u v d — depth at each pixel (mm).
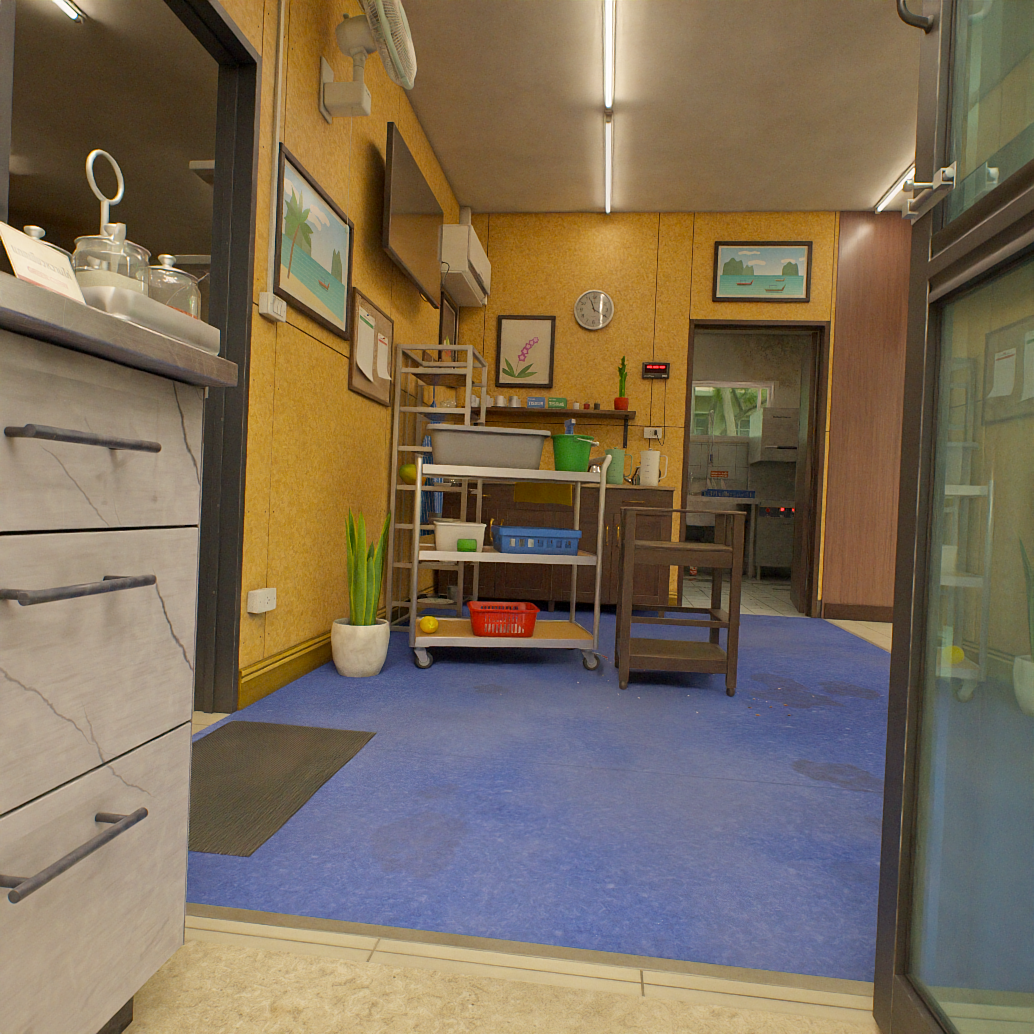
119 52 3427
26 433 587
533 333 5098
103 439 665
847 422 4854
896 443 4816
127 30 3259
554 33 3158
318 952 1066
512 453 3004
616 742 2088
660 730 2221
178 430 853
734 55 3255
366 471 3344
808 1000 1007
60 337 641
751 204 4808
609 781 1786
